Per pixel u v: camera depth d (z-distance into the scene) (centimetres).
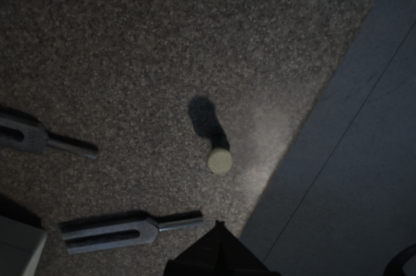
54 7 30.2
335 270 158.5
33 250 35.5
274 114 33.4
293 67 31.6
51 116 34.1
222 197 37.1
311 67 31.6
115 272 41.4
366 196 143.3
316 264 157.4
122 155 35.5
